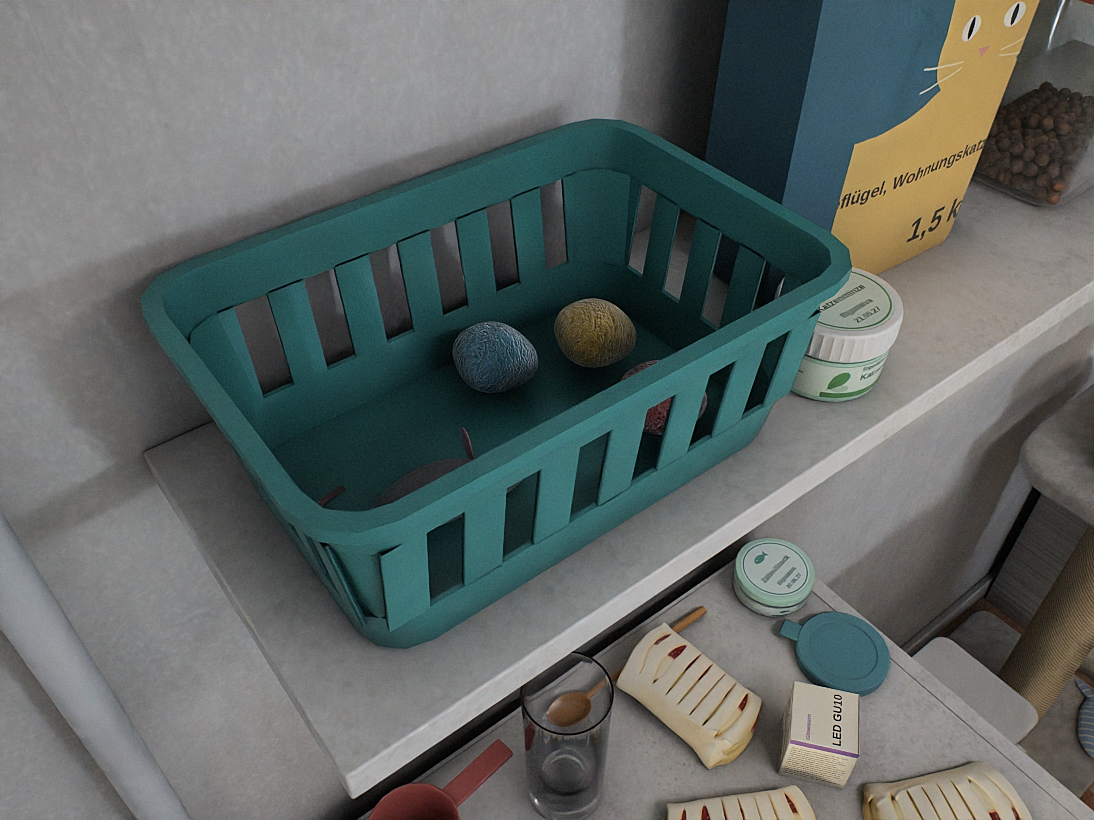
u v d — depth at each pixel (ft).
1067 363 4.402
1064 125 2.056
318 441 1.441
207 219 1.301
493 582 1.186
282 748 2.138
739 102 1.528
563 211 1.587
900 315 1.455
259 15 1.190
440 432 1.455
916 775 2.491
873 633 2.765
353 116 1.352
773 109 1.472
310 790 2.316
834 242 1.276
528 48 1.477
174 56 1.154
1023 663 4.952
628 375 1.391
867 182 1.560
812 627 2.780
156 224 1.259
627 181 1.552
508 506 1.346
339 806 2.451
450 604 1.150
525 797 2.448
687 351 1.108
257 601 1.243
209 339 1.275
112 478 1.442
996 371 3.816
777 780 2.481
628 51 1.611
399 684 1.154
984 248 1.849
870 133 1.491
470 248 1.492
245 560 1.292
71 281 1.230
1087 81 2.403
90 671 1.406
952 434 3.918
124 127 1.164
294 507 0.932
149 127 1.182
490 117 1.506
